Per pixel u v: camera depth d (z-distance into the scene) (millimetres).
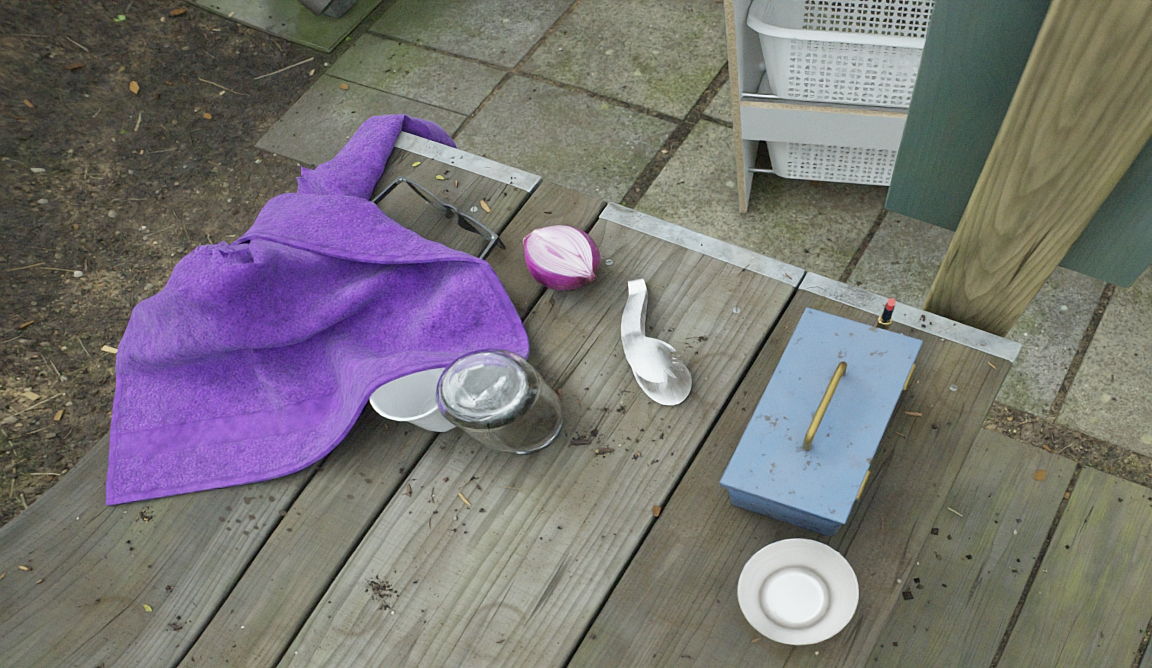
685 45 1960
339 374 739
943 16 565
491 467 732
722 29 1979
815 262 1724
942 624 1437
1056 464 1544
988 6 540
